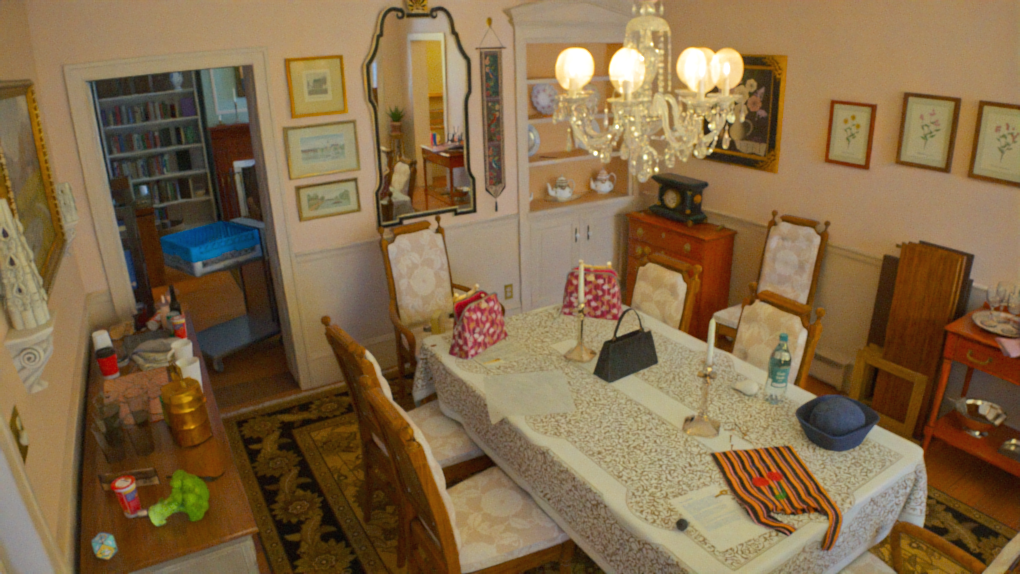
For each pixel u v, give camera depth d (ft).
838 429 6.463
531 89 15.094
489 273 14.809
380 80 12.037
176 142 24.121
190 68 10.268
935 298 9.752
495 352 9.033
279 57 11.026
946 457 10.218
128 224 11.901
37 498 4.415
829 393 12.447
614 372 8.118
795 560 5.394
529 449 7.120
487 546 6.688
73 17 9.104
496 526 6.966
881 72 10.465
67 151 9.666
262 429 11.740
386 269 11.661
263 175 11.840
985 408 9.680
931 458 10.230
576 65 7.438
